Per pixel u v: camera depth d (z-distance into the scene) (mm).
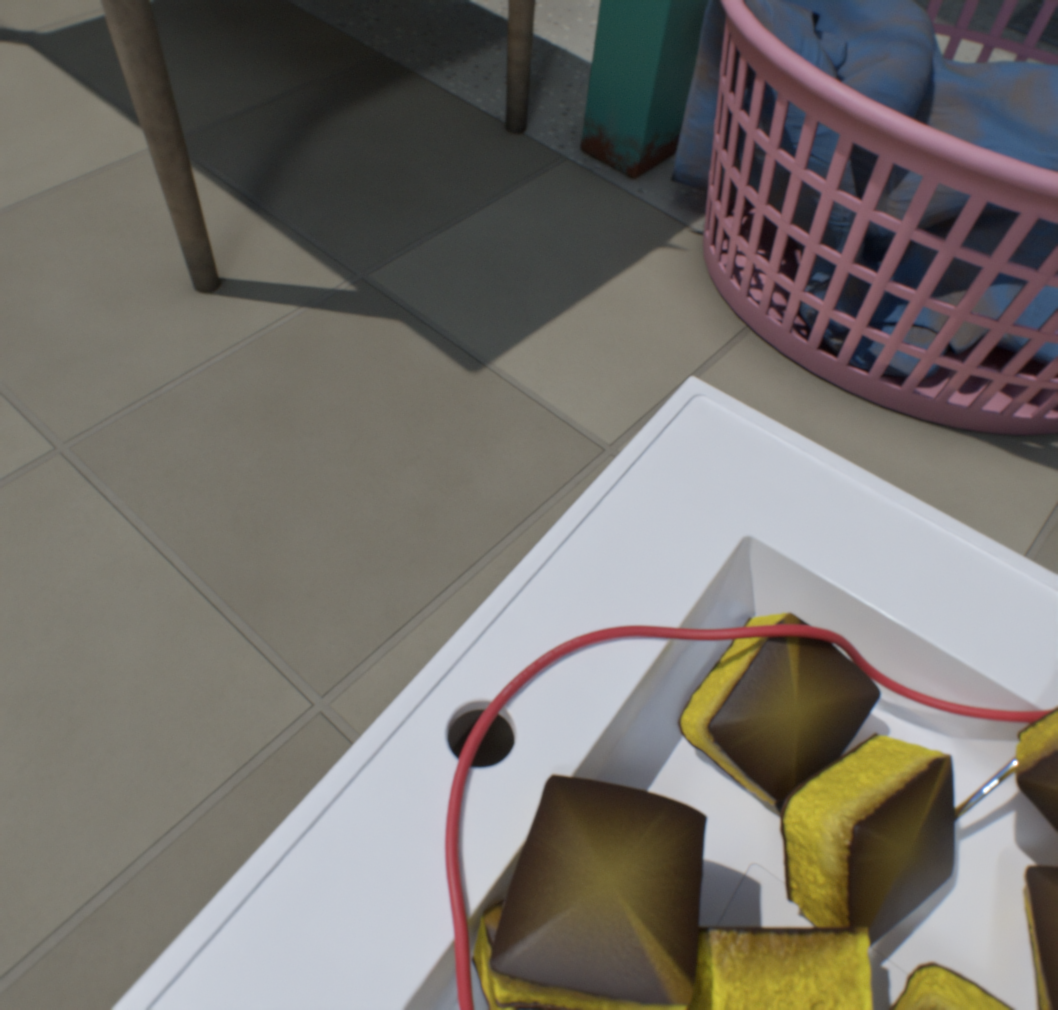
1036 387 665
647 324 777
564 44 1089
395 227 833
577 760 413
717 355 759
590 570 479
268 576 587
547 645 449
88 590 570
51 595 566
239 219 821
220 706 529
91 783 495
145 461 638
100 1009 430
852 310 729
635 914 338
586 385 723
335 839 382
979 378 761
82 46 991
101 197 825
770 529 507
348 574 593
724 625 546
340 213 840
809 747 454
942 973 382
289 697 536
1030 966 440
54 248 774
